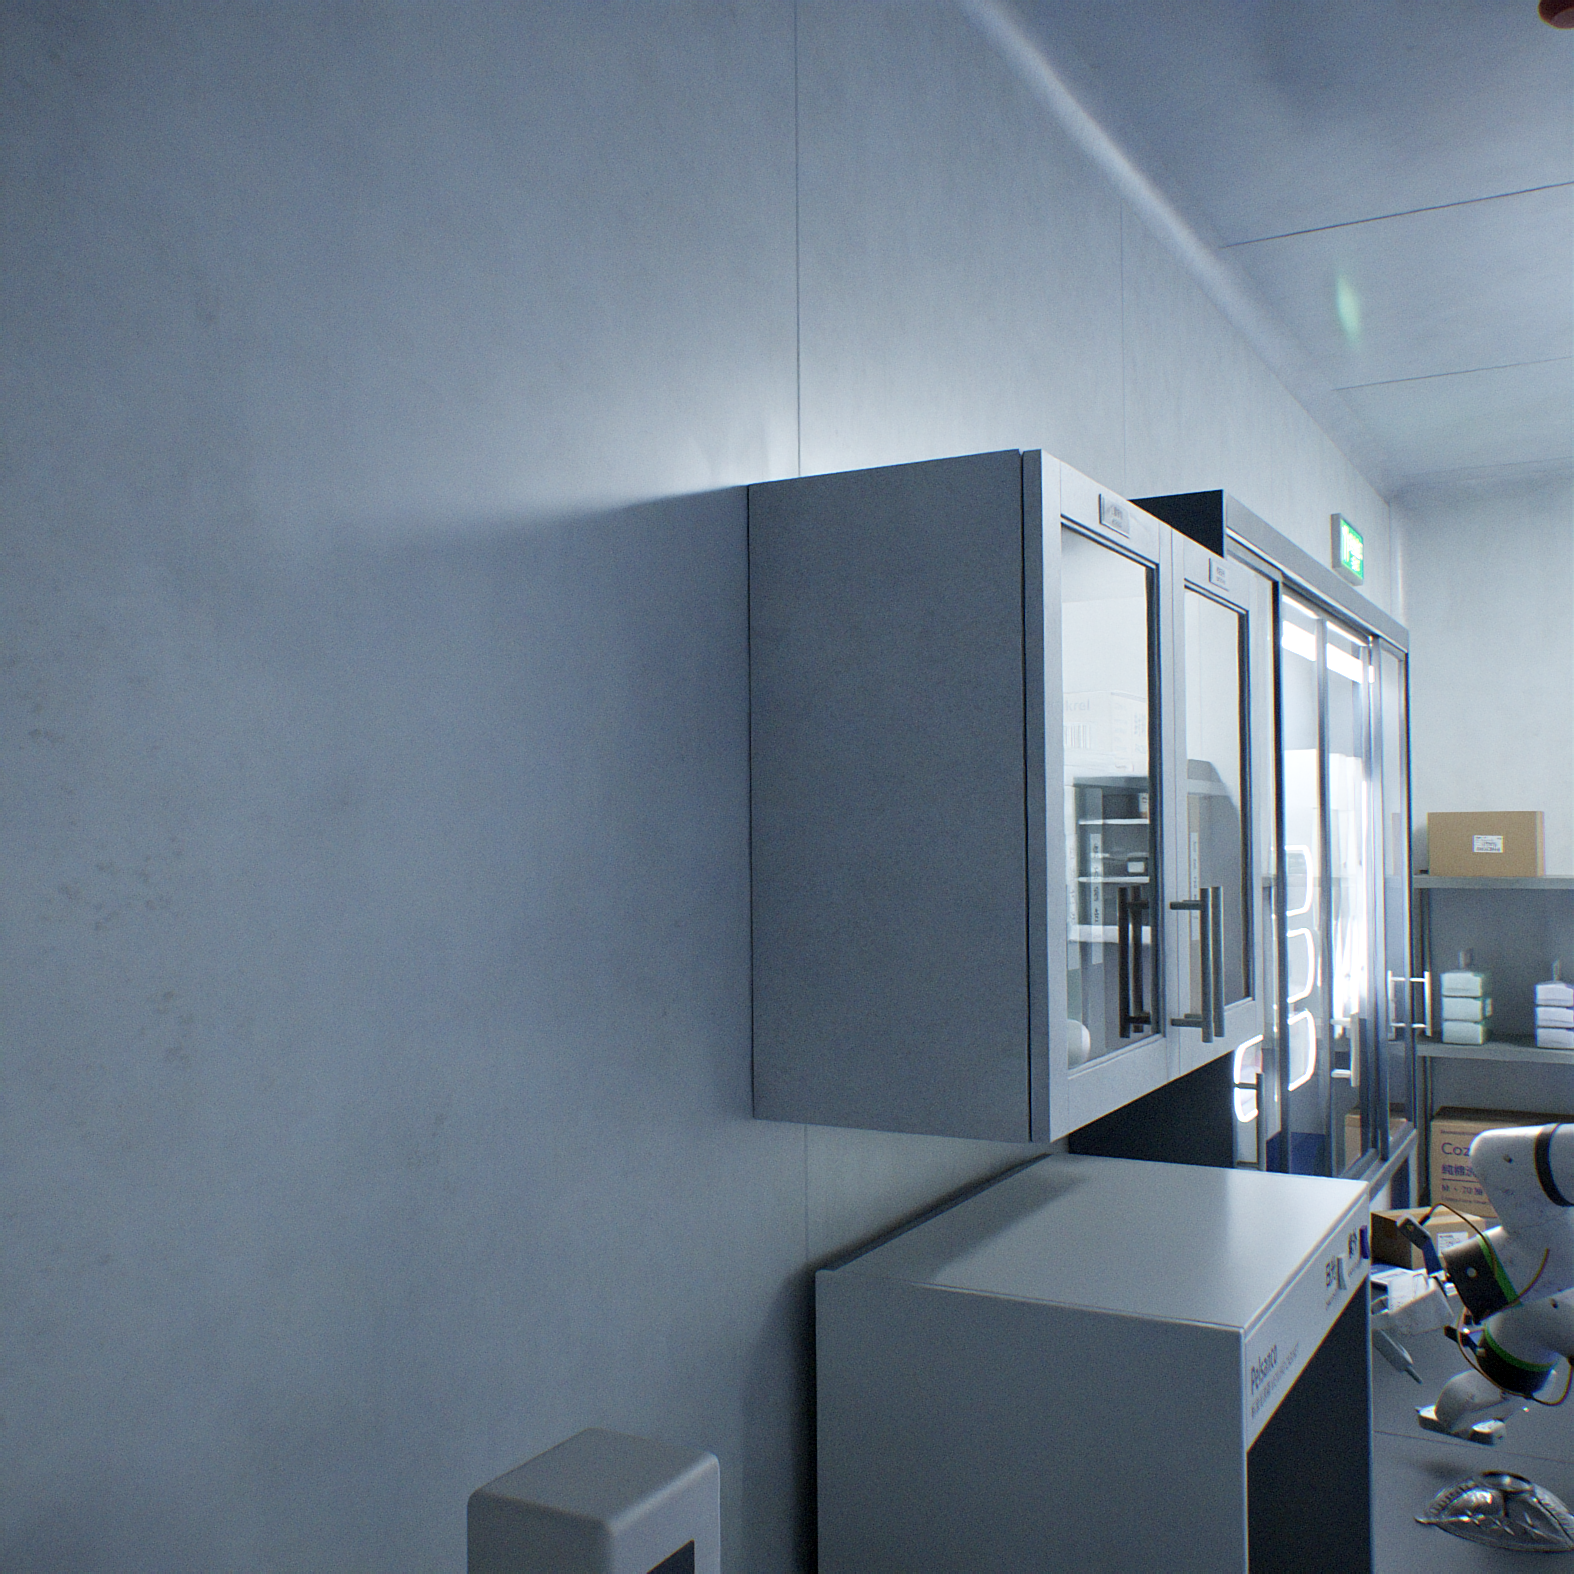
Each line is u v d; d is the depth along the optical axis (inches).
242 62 40.05
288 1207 40.63
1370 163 106.25
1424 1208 147.19
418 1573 44.54
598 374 53.24
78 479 35.66
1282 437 149.74
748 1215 60.76
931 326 77.77
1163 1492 55.97
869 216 71.87
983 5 83.74
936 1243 66.96
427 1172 45.18
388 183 44.58
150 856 37.15
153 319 37.52
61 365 35.34
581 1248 51.46
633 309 55.14
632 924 54.35
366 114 43.88
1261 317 137.25
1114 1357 56.90
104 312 36.34
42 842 34.69
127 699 36.68
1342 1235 71.64
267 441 40.52
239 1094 39.32
